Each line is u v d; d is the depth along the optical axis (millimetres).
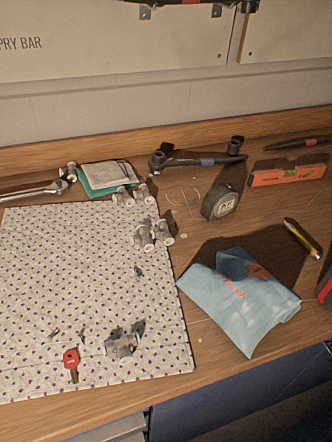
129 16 673
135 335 518
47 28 639
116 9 657
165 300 591
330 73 983
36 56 666
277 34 814
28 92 729
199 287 573
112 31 682
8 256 644
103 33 679
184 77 831
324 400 1328
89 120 825
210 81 864
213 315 552
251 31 785
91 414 458
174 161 860
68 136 836
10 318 551
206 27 742
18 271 620
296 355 783
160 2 635
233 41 809
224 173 889
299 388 1171
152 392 482
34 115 769
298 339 554
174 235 714
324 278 585
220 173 888
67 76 714
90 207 759
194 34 744
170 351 524
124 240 690
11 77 678
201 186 843
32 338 528
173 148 953
